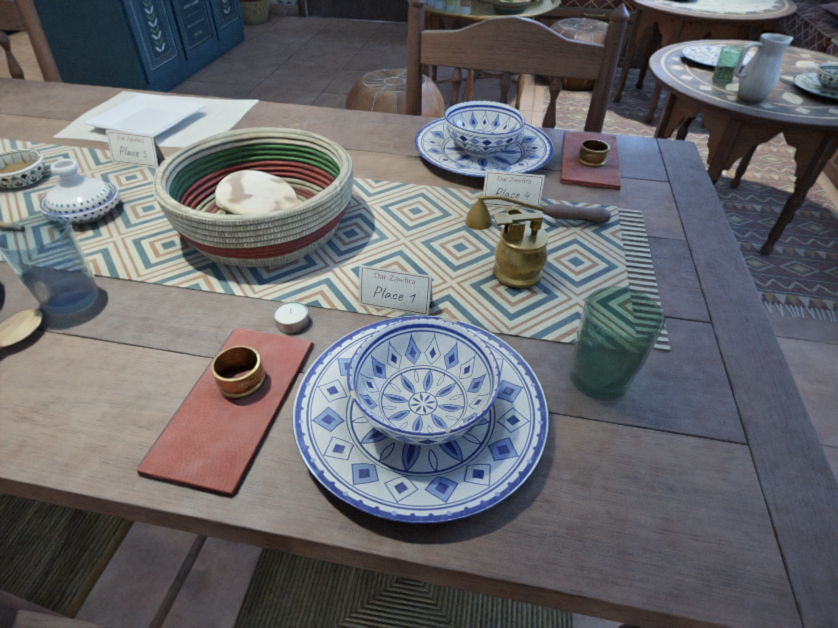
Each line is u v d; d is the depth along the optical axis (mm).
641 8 2529
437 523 441
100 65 2834
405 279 606
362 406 445
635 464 484
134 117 1007
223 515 444
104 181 787
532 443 476
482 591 430
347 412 511
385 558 423
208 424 501
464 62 1063
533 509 451
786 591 406
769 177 2403
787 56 1947
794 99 1641
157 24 2865
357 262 696
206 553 1151
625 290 661
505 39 1023
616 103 3013
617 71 3403
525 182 779
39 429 503
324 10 4198
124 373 555
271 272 678
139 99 1047
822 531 440
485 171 847
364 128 1001
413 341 529
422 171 882
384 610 665
